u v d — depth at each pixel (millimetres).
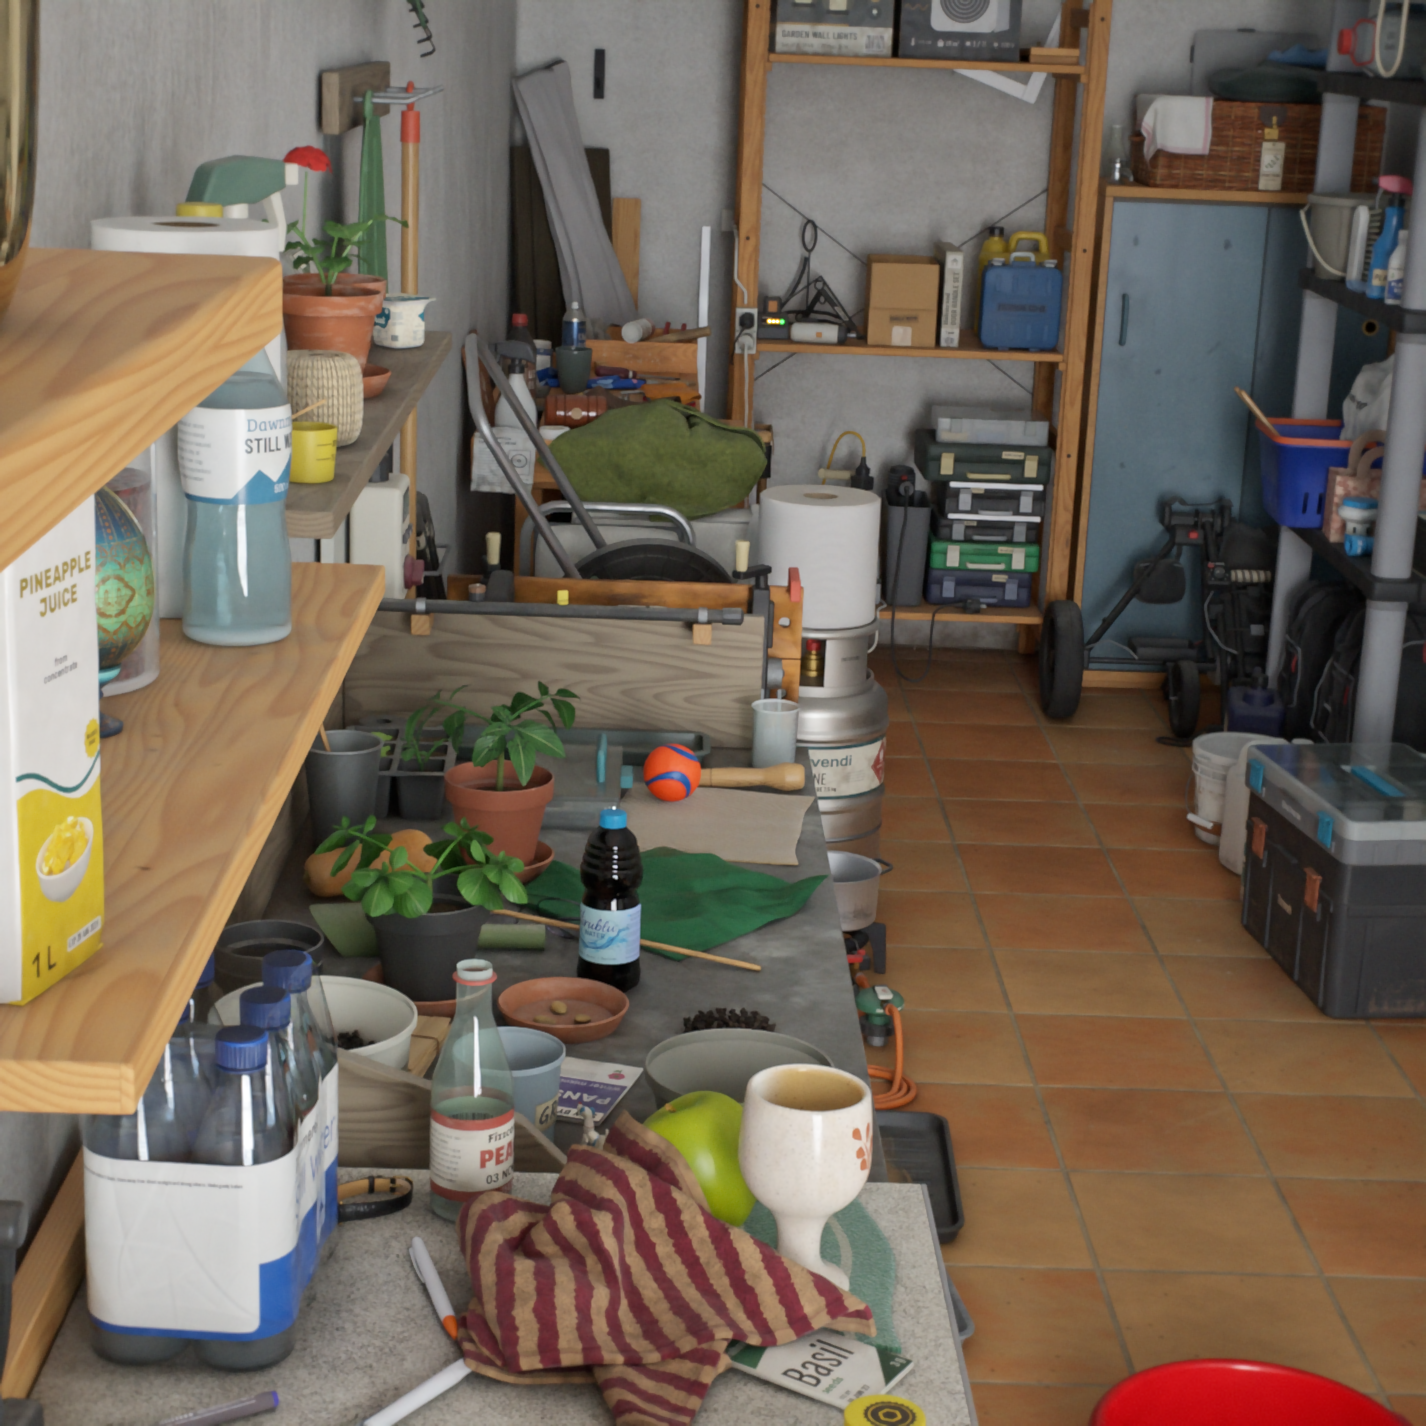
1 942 955
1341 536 5743
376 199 3219
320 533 1840
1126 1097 4289
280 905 2529
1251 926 5063
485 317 5976
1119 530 6790
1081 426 6801
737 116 6877
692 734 3099
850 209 6946
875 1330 1659
